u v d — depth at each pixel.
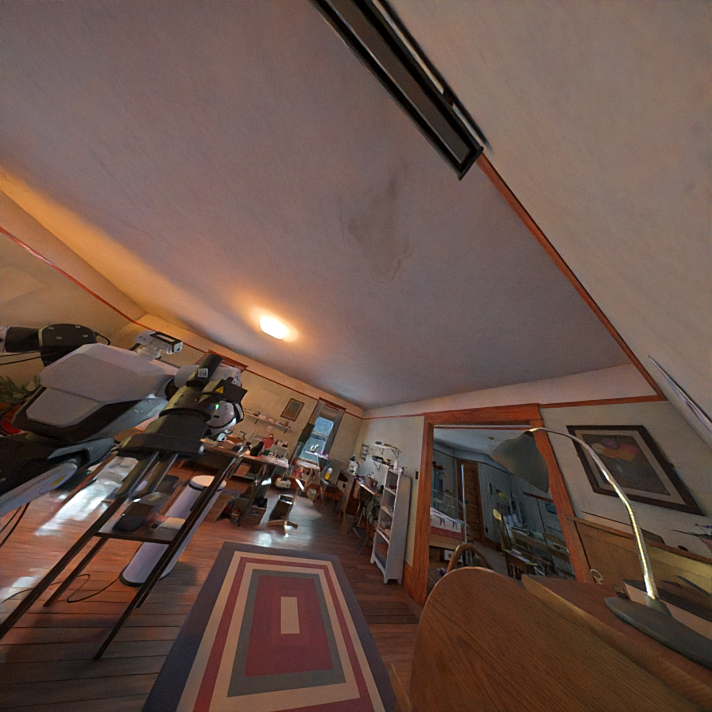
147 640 0.917
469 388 2.559
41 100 1.071
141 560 1.187
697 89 0.055
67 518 1.424
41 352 0.520
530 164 0.242
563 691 0.281
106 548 1.301
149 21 0.721
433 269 1.251
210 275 2.087
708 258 0.096
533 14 0.084
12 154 1.462
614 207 0.140
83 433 0.509
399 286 1.452
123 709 0.705
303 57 0.690
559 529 4.808
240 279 1.985
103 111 1.028
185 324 3.899
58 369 0.498
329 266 1.487
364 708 0.945
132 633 0.922
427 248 1.146
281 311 2.297
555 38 0.083
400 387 3.306
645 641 0.262
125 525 1.008
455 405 2.747
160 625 0.991
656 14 0.051
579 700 0.268
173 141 1.054
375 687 1.048
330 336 2.471
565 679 0.284
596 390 1.516
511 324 1.445
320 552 2.126
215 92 0.837
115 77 0.891
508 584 0.384
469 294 1.331
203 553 1.549
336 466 4.722
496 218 0.926
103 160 1.279
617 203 0.132
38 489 0.470
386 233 1.142
